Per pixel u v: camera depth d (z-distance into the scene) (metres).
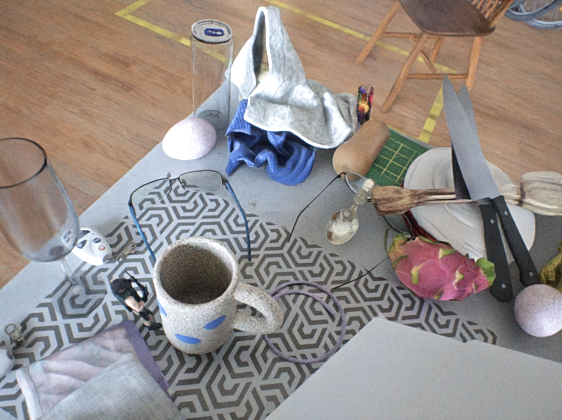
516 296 0.570
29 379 0.402
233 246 0.549
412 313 0.528
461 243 0.561
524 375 0.282
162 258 0.393
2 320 0.451
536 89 2.598
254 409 0.434
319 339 0.490
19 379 0.401
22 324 0.450
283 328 0.491
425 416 0.283
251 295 0.387
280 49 0.627
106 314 0.470
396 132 0.743
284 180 0.622
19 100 1.880
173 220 0.559
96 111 1.910
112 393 0.406
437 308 0.538
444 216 0.581
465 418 0.270
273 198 0.610
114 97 1.984
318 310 0.512
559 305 0.499
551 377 0.272
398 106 2.276
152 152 0.629
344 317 0.506
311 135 0.650
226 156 0.646
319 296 0.523
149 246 0.489
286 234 0.573
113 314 0.471
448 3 2.107
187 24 2.453
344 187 0.644
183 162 0.626
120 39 2.268
